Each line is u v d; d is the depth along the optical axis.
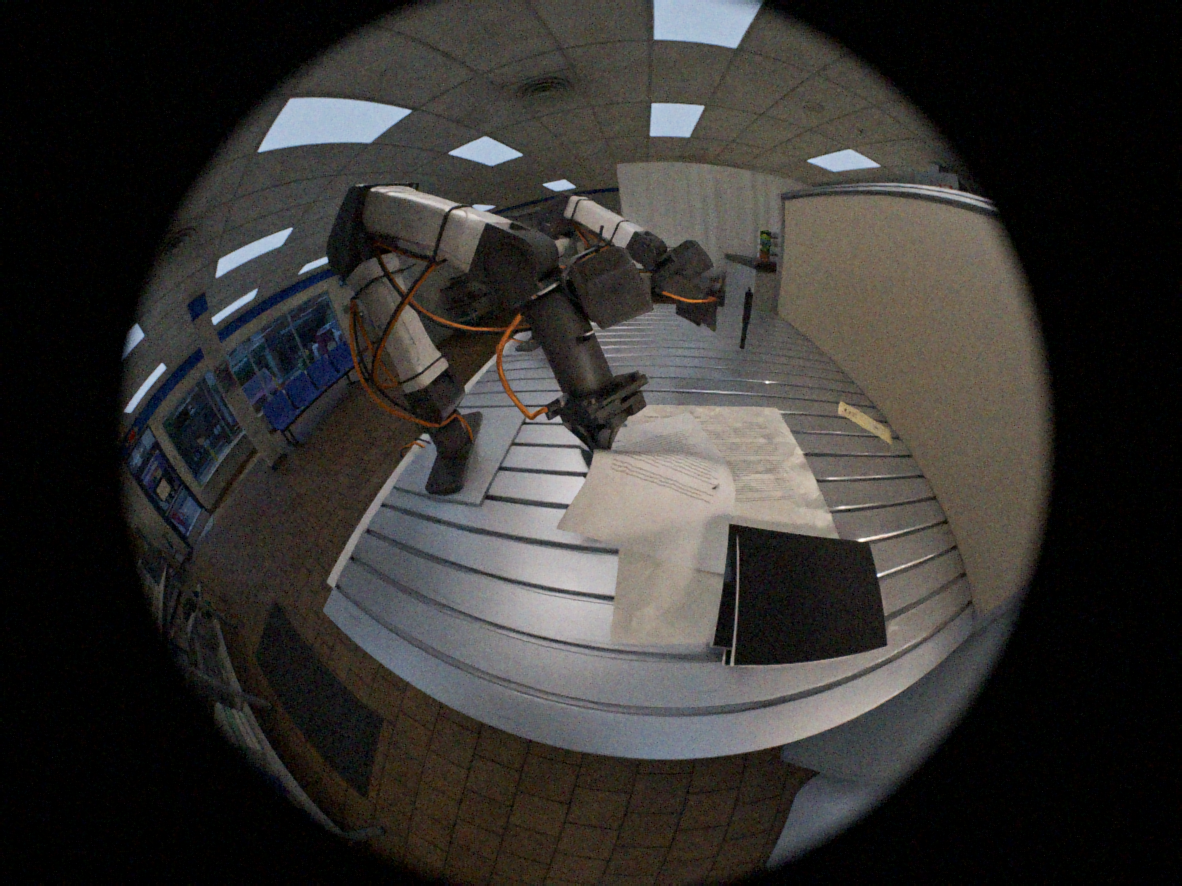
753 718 0.120
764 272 1.133
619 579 0.264
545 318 0.233
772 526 0.274
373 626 0.217
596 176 4.185
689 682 0.168
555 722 0.152
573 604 0.248
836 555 0.205
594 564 0.282
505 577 0.279
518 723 0.150
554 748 0.516
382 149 0.991
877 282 0.307
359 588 0.256
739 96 0.703
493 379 0.664
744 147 1.819
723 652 0.182
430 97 0.588
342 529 1.338
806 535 0.243
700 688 0.161
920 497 0.210
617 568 0.274
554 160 2.892
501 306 5.491
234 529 1.231
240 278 1.000
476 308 4.746
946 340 0.145
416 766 0.347
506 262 0.189
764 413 0.436
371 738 0.381
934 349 0.184
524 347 0.757
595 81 0.827
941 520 0.159
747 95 0.644
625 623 0.226
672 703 0.156
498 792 0.331
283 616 0.726
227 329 1.616
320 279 3.853
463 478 0.385
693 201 1.452
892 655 0.092
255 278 1.393
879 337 0.354
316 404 3.553
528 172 3.308
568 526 0.289
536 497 0.364
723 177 1.226
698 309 0.502
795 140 1.095
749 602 0.200
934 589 0.101
